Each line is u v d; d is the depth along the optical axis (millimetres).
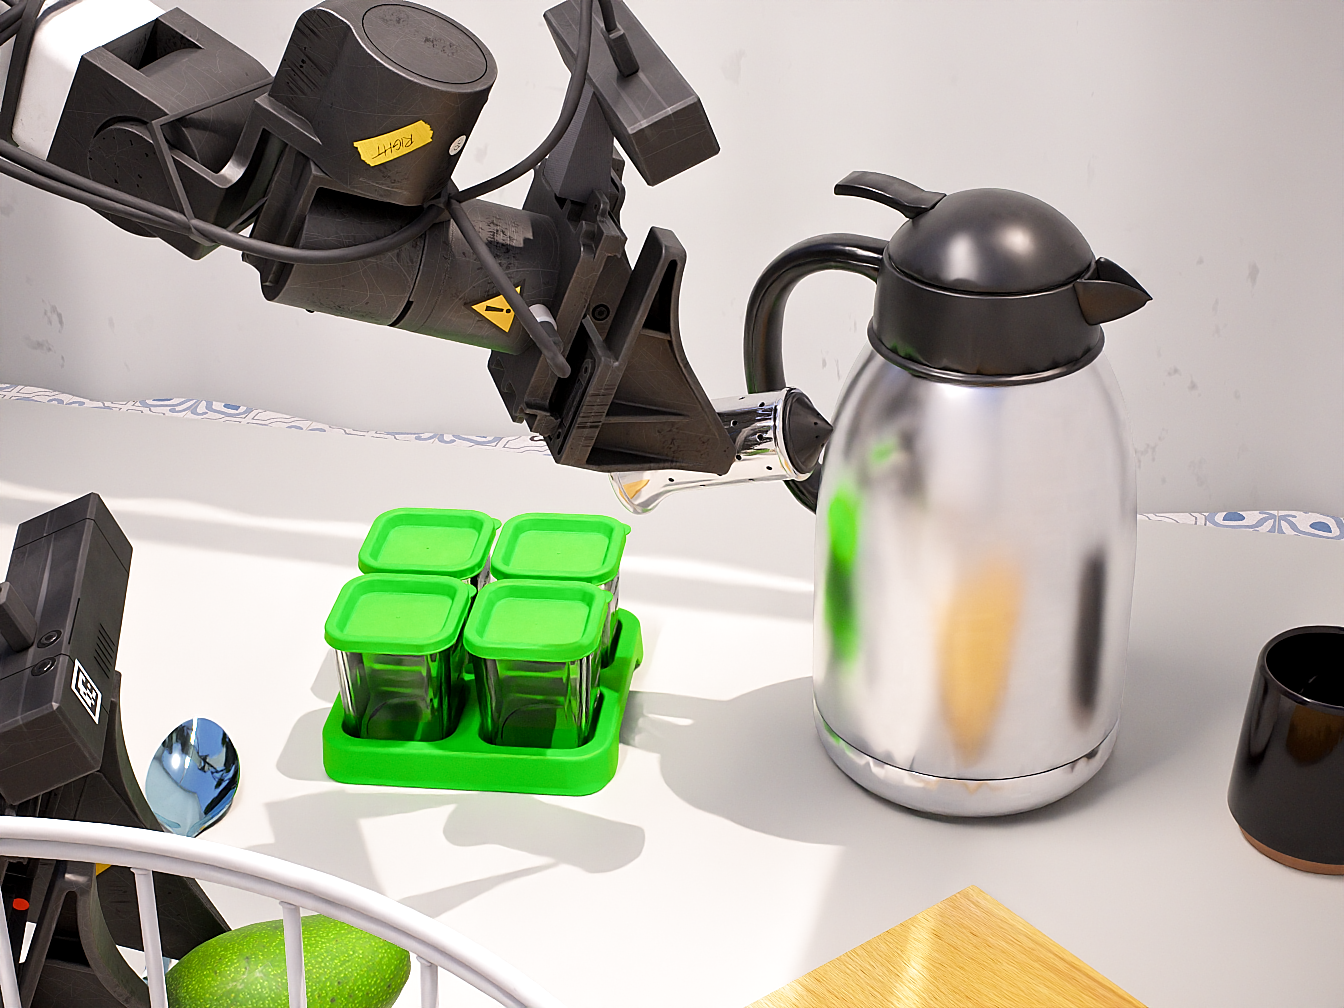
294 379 1412
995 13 1190
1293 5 1147
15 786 622
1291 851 987
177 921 774
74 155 834
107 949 676
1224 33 1154
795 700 1127
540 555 1118
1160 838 1020
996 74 1206
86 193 789
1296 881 990
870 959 922
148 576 1250
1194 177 1193
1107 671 1011
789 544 1268
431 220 824
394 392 1391
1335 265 1215
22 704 618
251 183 832
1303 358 1245
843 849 1018
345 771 1069
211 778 1065
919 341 943
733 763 1080
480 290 846
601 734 1068
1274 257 1215
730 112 1252
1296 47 1158
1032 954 923
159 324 1430
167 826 1037
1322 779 966
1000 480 942
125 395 1450
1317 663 1021
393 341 1374
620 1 869
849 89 1228
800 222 1285
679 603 1213
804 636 1181
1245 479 1282
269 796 1062
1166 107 1175
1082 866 1003
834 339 1309
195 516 1312
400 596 1087
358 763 1065
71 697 623
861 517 977
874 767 1027
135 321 1427
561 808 1050
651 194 1288
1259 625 1181
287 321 1393
